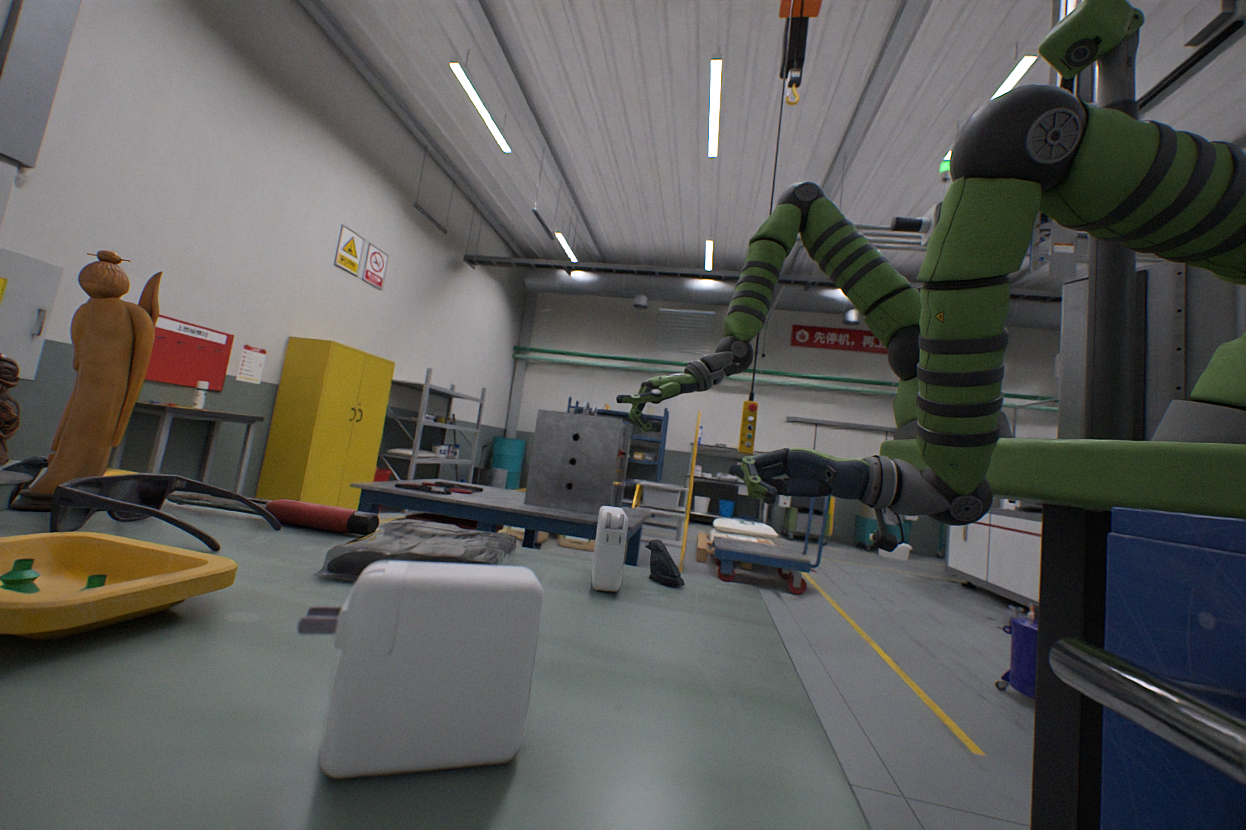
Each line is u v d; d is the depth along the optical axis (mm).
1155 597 266
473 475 7707
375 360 4823
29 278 2554
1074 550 791
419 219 5979
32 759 177
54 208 2739
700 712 275
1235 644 225
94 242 2929
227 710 221
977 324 476
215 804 168
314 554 488
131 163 3065
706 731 256
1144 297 764
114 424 561
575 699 271
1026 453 626
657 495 5739
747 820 194
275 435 4219
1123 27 729
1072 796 746
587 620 401
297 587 389
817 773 232
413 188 5801
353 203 4905
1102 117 415
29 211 2642
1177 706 190
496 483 7937
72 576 334
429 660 198
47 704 209
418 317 6181
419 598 198
